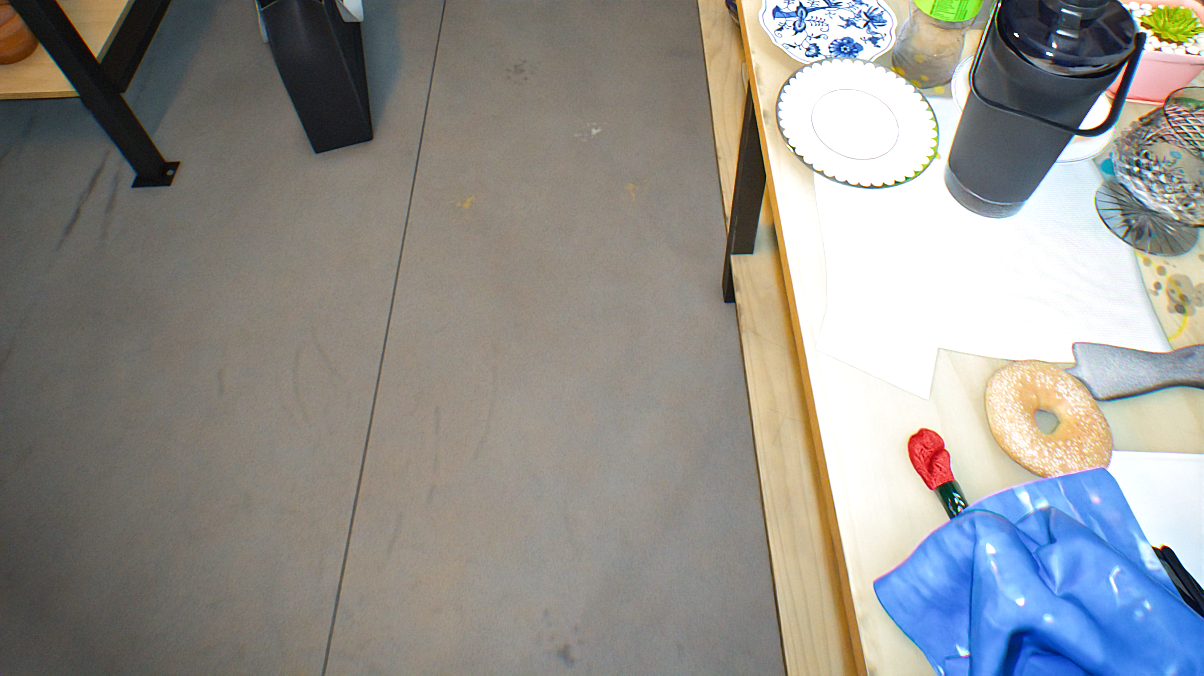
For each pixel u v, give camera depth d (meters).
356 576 1.383
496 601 1.354
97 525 1.451
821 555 1.226
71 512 1.467
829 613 1.183
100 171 1.924
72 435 1.547
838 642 1.163
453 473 1.475
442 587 1.368
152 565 1.409
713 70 1.834
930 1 0.845
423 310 1.671
